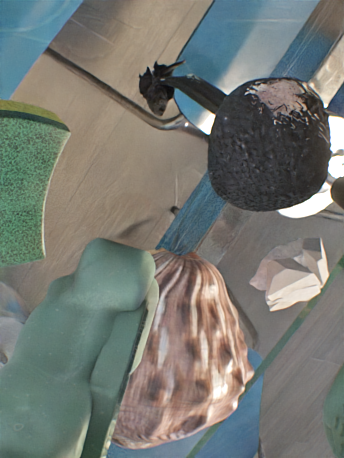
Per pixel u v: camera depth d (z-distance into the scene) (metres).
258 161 0.235
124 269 0.119
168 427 0.362
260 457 1.288
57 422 0.090
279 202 0.245
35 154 0.303
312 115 0.240
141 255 0.124
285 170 0.231
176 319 0.360
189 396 0.353
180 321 0.359
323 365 2.139
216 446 1.194
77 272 0.120
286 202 0.243
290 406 2.190
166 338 0.357
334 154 0.390
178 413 0.356
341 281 1.898
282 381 2.059
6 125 0.287
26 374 0.098
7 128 0.288
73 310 0.117
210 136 0.245
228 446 1.213
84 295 0.119
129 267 0.120
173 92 0.349
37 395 0.094
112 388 0.098
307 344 2.004
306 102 0.240
